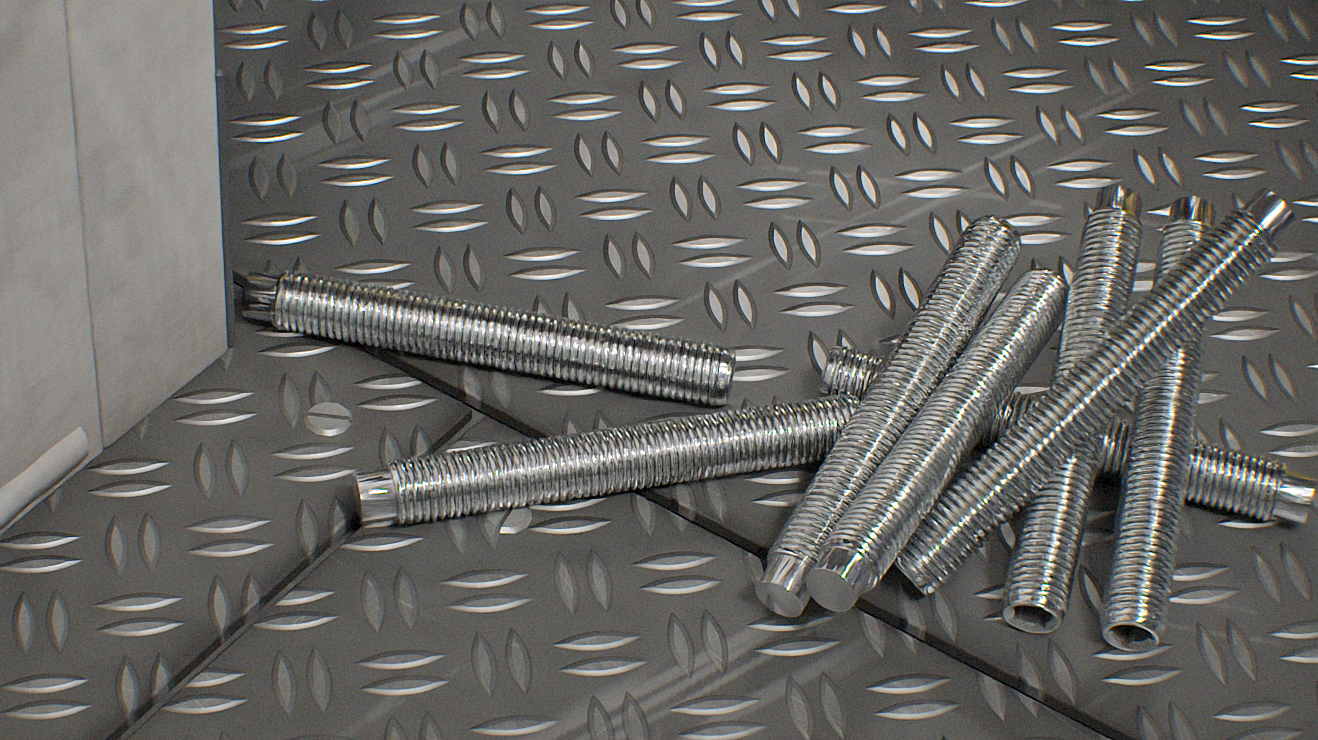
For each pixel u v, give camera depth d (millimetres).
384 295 869
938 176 966
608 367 859
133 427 844
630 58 1008
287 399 858
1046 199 960
